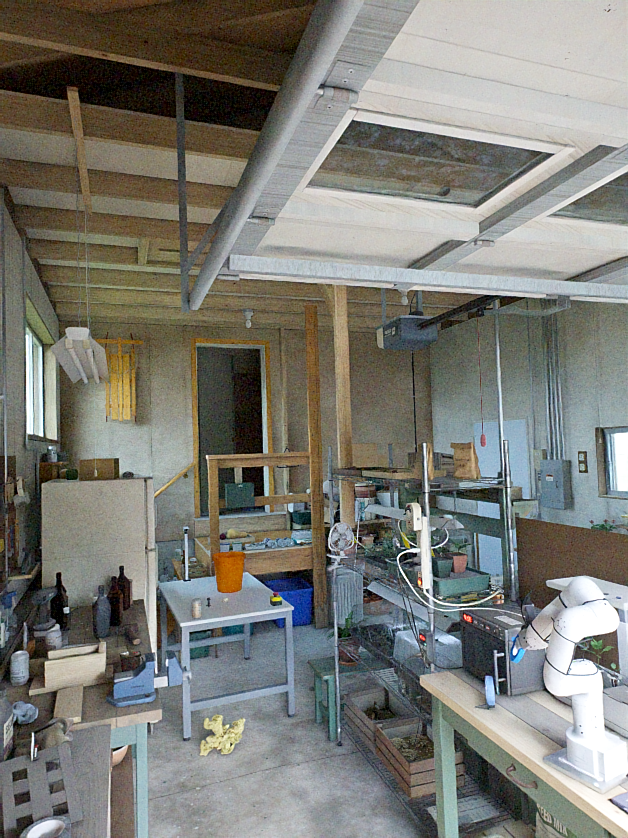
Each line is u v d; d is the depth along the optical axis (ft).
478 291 7.345
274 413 22.937
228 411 24.492
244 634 16.316
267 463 18.697
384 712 11.204
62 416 20.355
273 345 23.076
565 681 5.237
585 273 7.052
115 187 10.733
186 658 11.980
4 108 8.357
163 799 9.955
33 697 7.293
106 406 20.356
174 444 21.581
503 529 8.888
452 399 23.769
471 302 9.376
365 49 2.778
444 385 24.334
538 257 6.465
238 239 5.208
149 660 7.192
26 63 8.709
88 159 10.270
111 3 8.899
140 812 6.841
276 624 19.358
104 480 12.055
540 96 3.387
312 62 2.673
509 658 6.964
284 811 9.507
